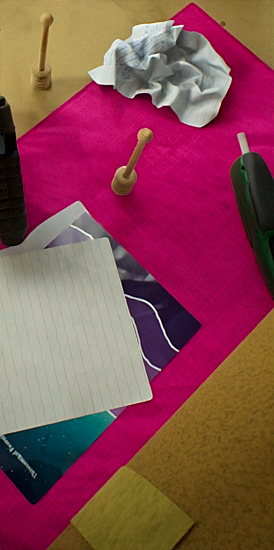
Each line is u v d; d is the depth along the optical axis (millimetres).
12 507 493
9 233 546
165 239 584
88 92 643
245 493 165
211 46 645
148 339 546
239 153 623
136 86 647
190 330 551
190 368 539
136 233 586
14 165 523
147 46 645
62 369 533
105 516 181
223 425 183
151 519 170
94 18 681
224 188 607
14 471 502
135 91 644
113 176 607
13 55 658
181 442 188
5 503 493
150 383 533
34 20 677
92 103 638
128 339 545
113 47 638
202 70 655
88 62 659
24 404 521
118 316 553
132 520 173
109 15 684
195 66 657
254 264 578
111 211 593
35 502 494
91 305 555
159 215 594
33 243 569
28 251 567
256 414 181
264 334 209
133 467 195
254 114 641
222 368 212
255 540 157
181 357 543
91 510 189
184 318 555
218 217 595
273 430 174
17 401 521
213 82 646
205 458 178
